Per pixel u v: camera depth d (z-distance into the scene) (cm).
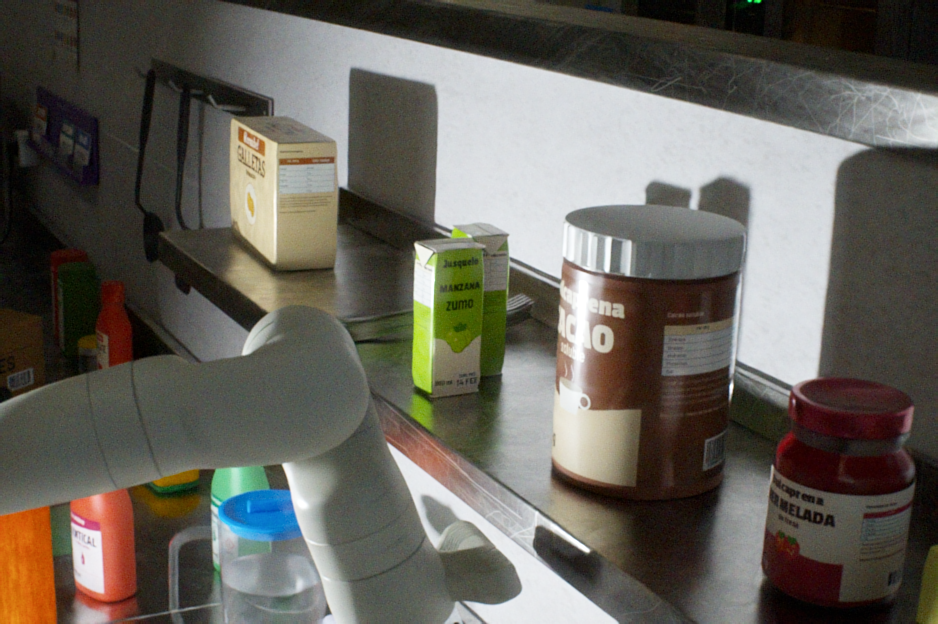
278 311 87.8
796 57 109.3
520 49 139.2
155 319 267.0
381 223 169.6
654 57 120.0
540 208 140.3
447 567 91.8
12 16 369.6
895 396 83.4
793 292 108.5
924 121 93.8
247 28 208.9
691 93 116.0
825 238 104.7
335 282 150.7
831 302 104.8
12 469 82.4
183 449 82.7
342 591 88.3
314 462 88.8
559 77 134.9
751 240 112.3
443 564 92.3
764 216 110.7
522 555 150.0
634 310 94.6
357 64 175.3
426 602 88.9
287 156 151.0
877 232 99.9
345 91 179.3
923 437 97.7
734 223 99.7
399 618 88.2
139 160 245.1
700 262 94.1
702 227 98.0
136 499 211.2
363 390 83.0
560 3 770.2
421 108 161.0
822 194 104.6
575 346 97.9
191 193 239.9
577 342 97.7
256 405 81.6
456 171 155.0
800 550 82.3
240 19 211.3
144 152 245.0
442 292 114.4
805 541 82.0
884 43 442.3
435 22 154.4
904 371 98.8
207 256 159.5
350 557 86.9
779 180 108.7
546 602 146.4
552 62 134.3
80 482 82.5
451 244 115.5
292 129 159.8
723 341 97.1
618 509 96.4
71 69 312.0
